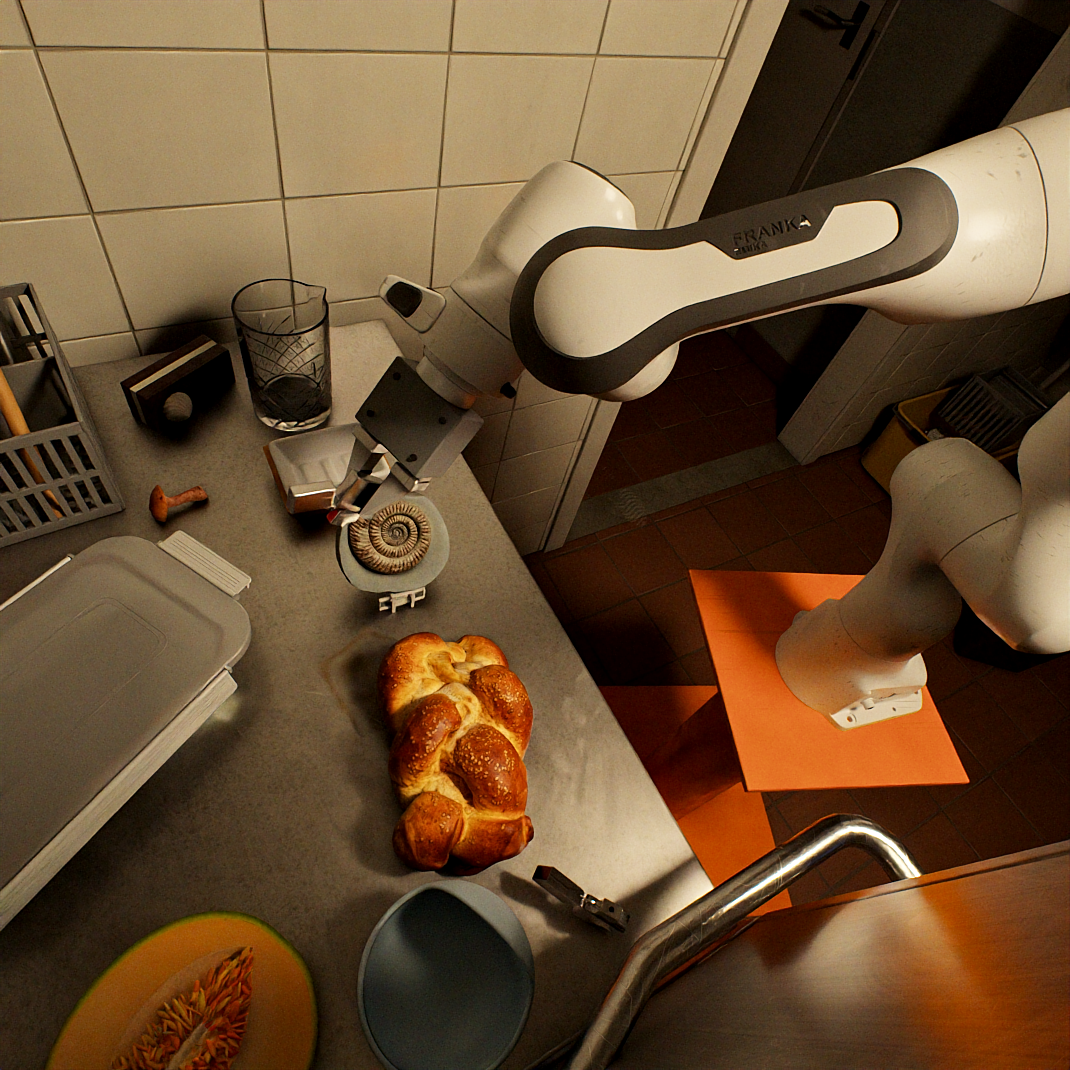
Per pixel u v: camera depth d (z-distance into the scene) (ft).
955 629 6.537
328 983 1.616
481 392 1.775
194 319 2.777
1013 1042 0.639
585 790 2.006
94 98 2.044
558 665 2.235
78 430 1.945
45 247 2.305
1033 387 7.087
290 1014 1.416
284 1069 1.350
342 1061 1.536
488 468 4.696
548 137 2.876
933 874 1.335
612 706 5.348
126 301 2.584
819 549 6.855
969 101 5.697
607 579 6.131
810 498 7.276
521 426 4.480
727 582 3.385
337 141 2.482
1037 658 6.085
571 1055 1.347
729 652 3.139
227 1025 1.368
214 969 1.455
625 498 6.765
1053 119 1.233
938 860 5.148
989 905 1.008
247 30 2.089
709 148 3.287
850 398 6.771
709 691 5.592
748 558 6.605
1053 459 1.881
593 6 2.526
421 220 2.909
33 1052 1.447
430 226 2.953
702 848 4.825
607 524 6.518
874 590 2.602
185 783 1.815
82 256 2.383
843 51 6.505
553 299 1.272
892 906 1.284
